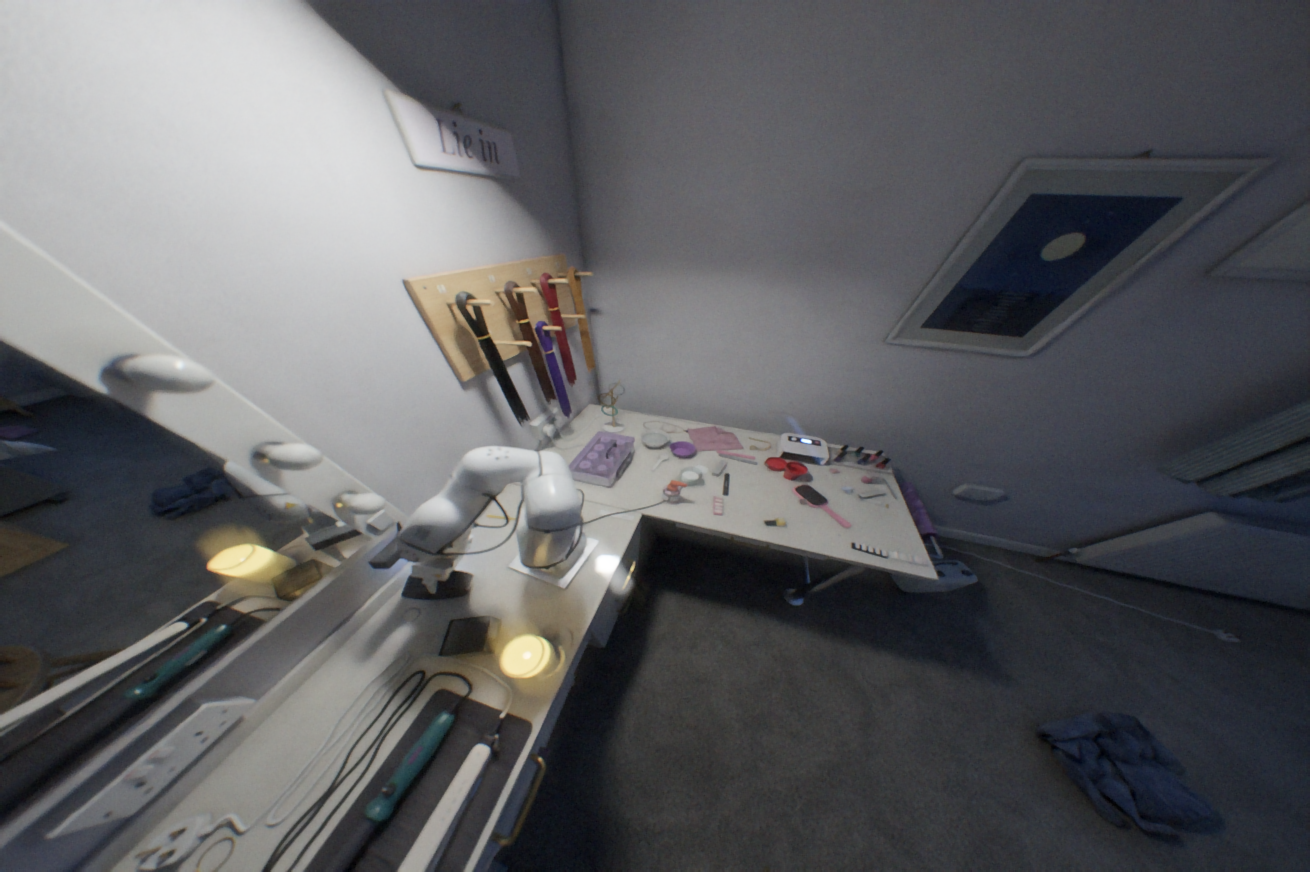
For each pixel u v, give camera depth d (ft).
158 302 1.076
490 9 1.773
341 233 1.472
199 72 1.015
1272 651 4.297
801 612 4.510
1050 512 4.627
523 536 1.916
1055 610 4.659
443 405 2.322
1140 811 2.983
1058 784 3.197
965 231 2.522
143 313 1.056
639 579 4.834
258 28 1.092
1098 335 2.828
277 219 1.271
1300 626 4.588
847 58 2.032
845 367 3.685
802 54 2.064
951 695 3.773
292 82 1.198
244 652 1.634
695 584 4.799
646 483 3.485
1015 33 1.820
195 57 1.001
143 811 1.433
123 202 0.965
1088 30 1.758
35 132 0.827
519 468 1.526
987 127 2.102
